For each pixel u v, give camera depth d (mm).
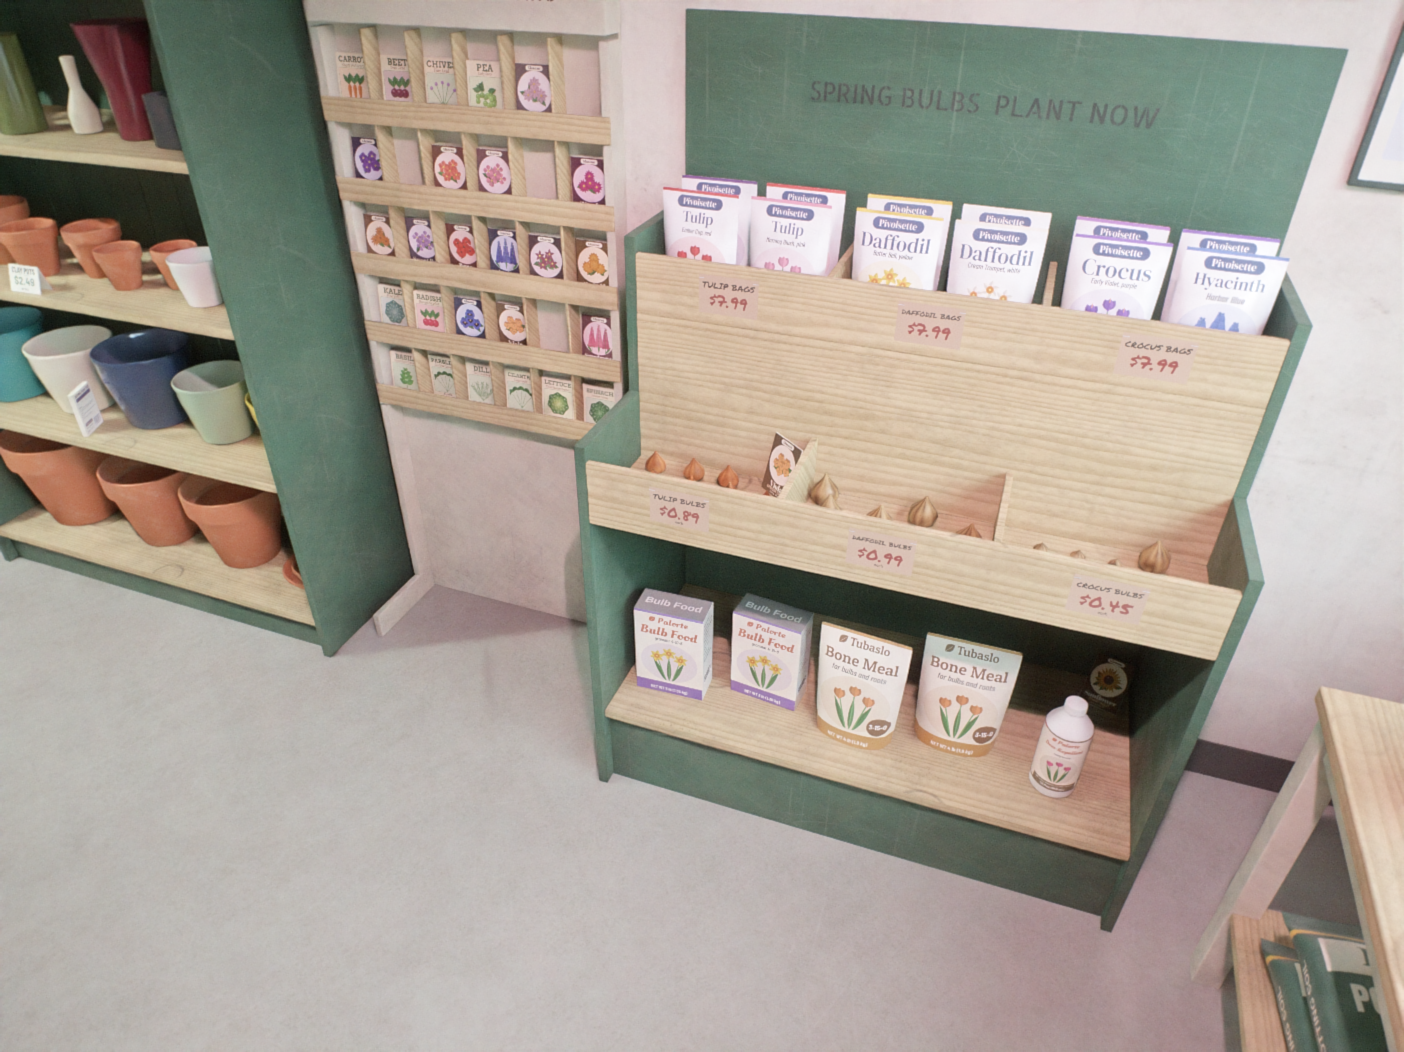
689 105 1738
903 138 1641
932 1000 1696
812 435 1734
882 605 2191
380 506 2512
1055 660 2106
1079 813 1779
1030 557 1440
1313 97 1405
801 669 1955
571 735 2225
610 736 2062
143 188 2299
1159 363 1453
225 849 1943
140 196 2316
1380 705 1350
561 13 1675
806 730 1951
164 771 2114
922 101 1599
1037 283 1692
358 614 2515
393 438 2380
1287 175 1470
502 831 1995
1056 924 1824
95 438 2336
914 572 1528
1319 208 1492
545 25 1697
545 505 2394
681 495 1608
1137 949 1780
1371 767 1252
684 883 1894
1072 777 1775
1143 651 1988
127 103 1863
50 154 1862
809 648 1972
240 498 2622
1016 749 1913
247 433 2333
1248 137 1462
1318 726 1397
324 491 2286
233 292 1898
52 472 2555
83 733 2204
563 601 2557
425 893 1867
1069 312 1461
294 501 2193
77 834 1966
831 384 1666
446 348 2167
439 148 1936
